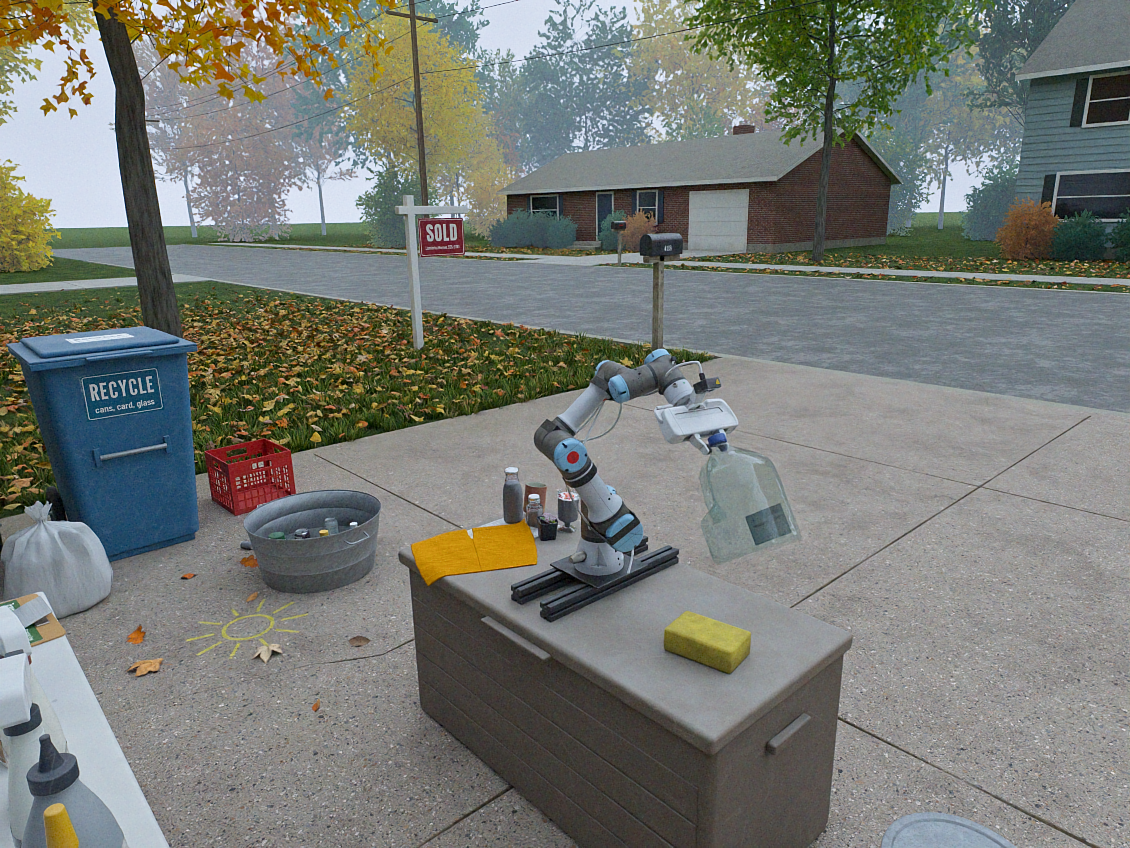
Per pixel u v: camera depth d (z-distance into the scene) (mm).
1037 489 4024
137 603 2990
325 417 5655
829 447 4801
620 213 31590
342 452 4879
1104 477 4184
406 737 2190
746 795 1510
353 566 3097
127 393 3218
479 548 2134
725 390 6389
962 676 2429
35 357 3041
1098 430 5061
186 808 1940
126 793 986
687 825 1473
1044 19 29268
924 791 1952
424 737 2189
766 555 3309
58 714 1147
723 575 3133
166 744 2179
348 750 2141
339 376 7016
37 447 4986
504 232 36377
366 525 3095
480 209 49614
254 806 1943
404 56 33912
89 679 2497
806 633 1689
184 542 3551
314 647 2660
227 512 3908
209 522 3782
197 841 1836
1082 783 1970
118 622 2850
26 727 790
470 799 1953
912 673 2449
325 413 5602
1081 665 2476
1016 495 3956
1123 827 1828
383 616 2859
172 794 1988
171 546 3510
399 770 2060
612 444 4945
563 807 1794
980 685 2381
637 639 1677
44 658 1295
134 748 2165
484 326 10445
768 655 1608
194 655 2624
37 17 7627
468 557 2078
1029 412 5534
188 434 3438
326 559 3003
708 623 1633
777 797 1609
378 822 1884
